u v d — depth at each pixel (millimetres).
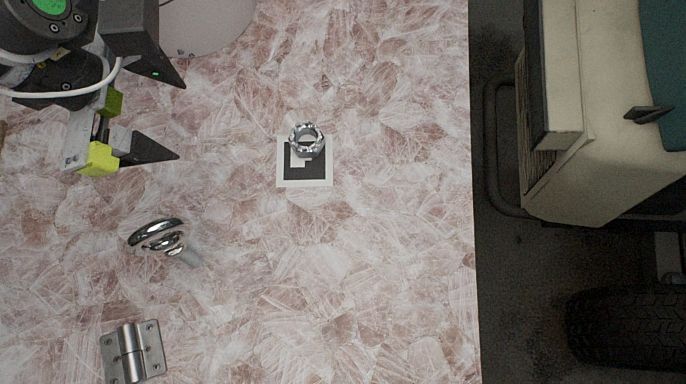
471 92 1787
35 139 841
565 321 1414
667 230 1339
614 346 1236
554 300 1577
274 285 765
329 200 802
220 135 838
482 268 1609
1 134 835
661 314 1188
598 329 1263
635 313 1212
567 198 1082
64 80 480
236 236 788
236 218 797
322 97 855
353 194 804
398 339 739
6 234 797
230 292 764
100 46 523
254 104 853
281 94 858
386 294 758
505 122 1751
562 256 1615
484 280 1598
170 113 851
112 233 794
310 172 816
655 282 1340
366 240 782
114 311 760
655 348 1185
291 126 840
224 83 866
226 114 849
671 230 1337
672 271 1334
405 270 768
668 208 1218
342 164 819
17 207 809
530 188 1184
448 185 805
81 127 497
